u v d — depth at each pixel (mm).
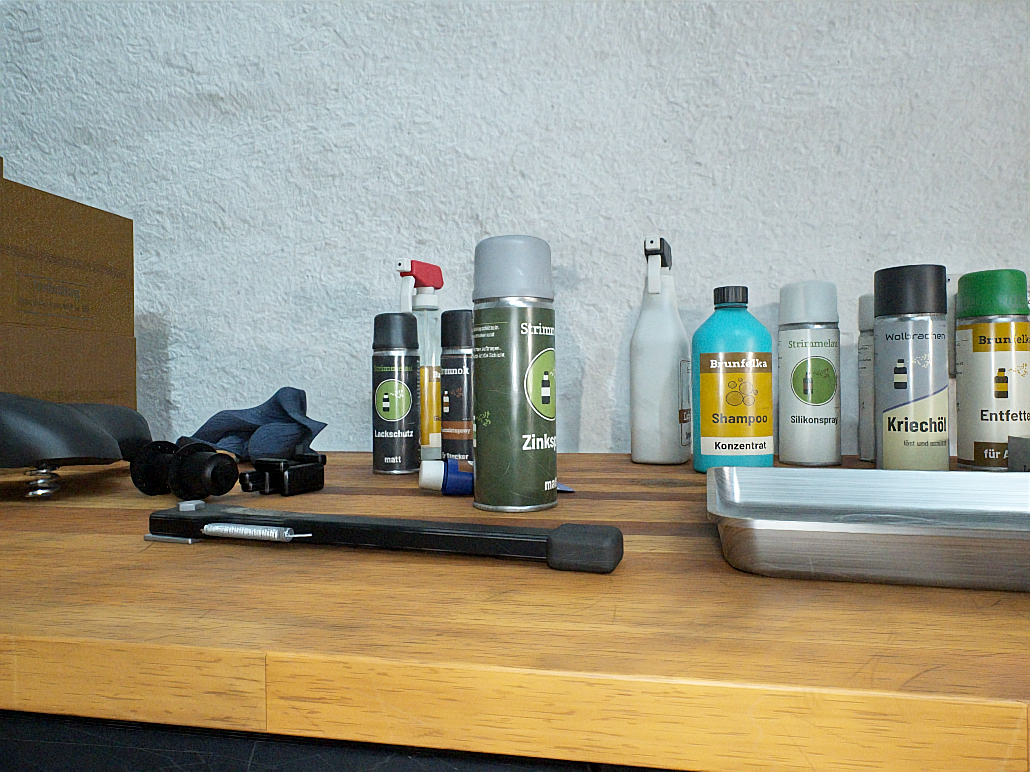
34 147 1070
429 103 939
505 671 229
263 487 587
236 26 954
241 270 1067
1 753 303
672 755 218
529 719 227
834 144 877
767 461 694
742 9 844
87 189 1083
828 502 492
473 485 577
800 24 840
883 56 834
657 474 699
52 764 298
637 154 925
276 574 344
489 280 509
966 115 839
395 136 959
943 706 204
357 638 256
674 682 219
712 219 933
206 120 1014
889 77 839
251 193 1029
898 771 206
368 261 1025
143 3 962
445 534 366
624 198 940
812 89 859
